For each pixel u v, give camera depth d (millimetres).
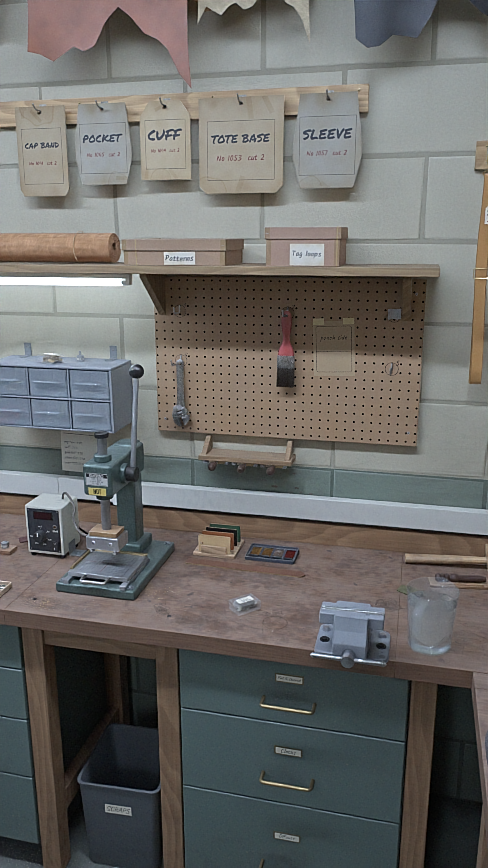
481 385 2058
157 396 2279
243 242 2080
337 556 2193
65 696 2232
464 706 2326
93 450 2407
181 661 1841
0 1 2108
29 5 1966
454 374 2068
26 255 2116
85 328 2307
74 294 2286
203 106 2005
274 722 1823
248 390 2202
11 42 2130
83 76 2105
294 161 1983
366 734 1766
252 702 1821
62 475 2453
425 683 1699
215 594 1966
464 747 2366
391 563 2146
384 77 1917
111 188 2170
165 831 2003
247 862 1955
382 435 2139
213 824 1950
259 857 1941
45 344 2355
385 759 1771
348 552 2220
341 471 2223
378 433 2140
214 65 2011
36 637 1938
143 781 2358
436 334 2052
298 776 1845
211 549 2186
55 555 2206
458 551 2176
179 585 2016
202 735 1884
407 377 2078
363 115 1953
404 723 1733
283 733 1823
